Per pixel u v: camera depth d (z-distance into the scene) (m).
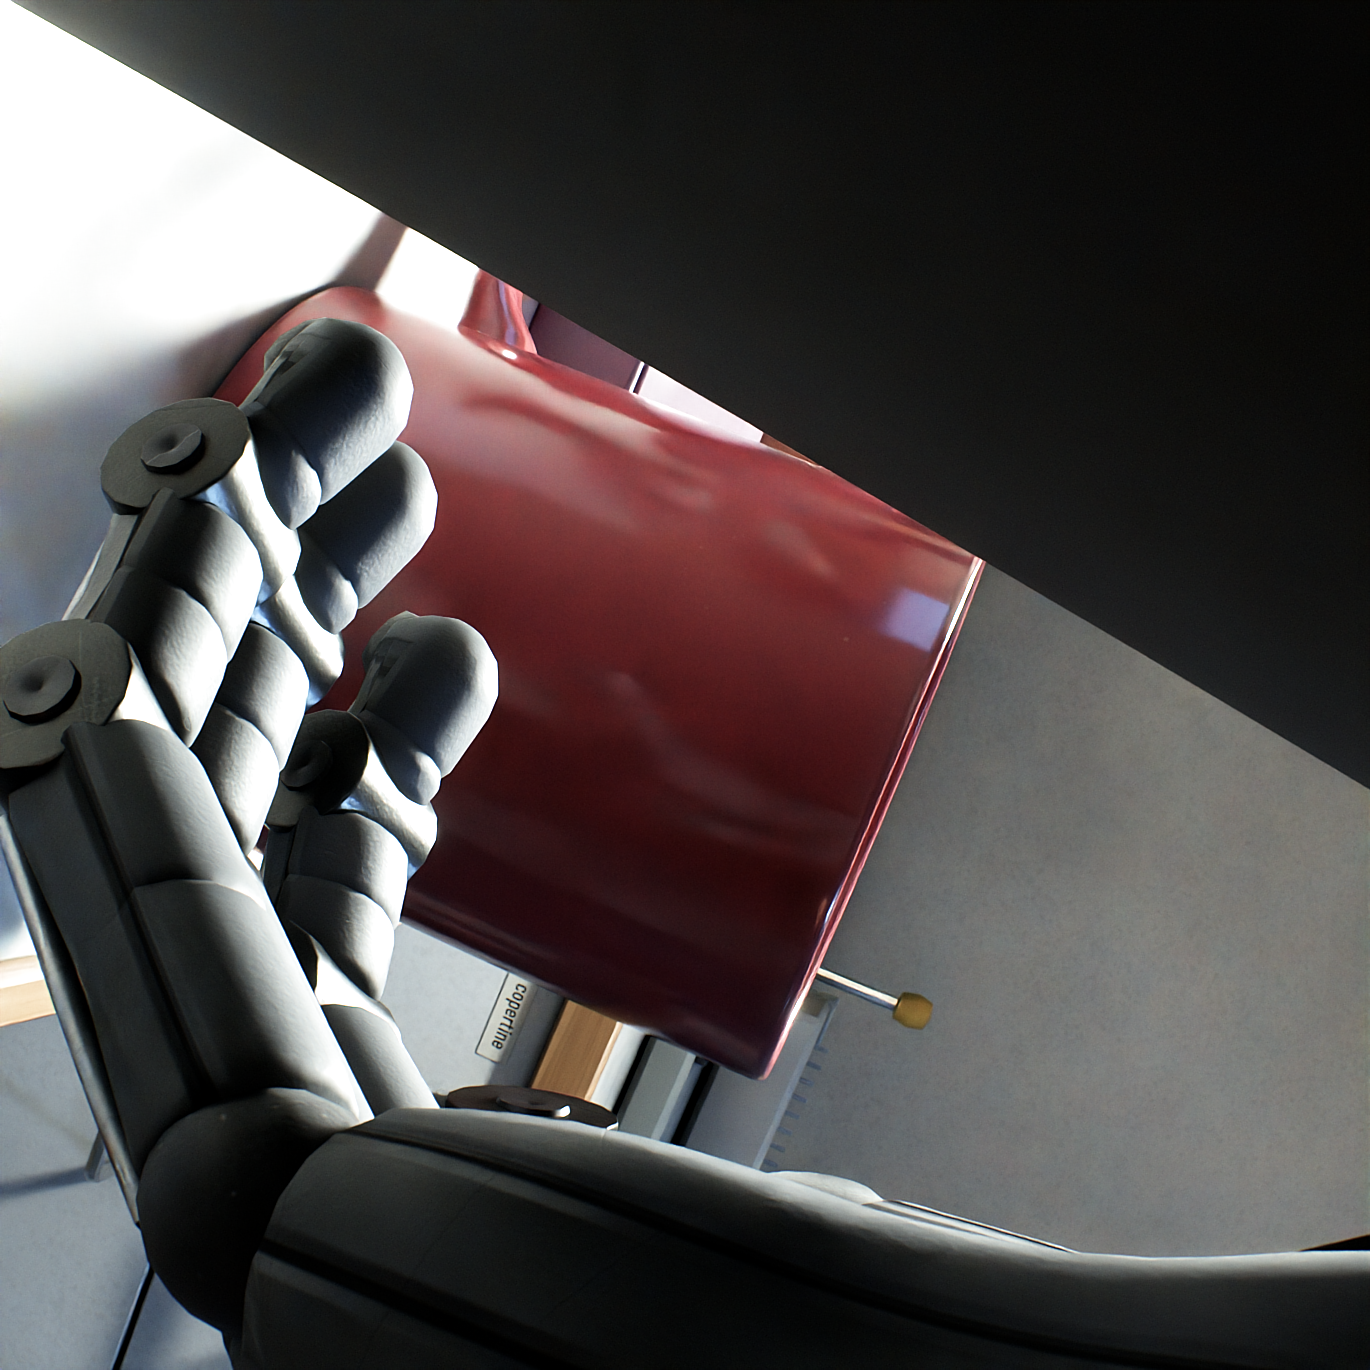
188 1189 0.084
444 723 0.156
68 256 0.187
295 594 0.144
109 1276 1.011
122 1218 1.015
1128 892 1.581
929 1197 1.562
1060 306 0.060
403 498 0.150
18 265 0.178
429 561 0.223
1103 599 0.083
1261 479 0.062
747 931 0.216
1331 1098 1.535
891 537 0.234
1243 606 0.072
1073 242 0.057
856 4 0.053
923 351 0.068
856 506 0.238
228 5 0.074
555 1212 0.075
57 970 0.102
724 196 0.066
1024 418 0.068
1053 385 0.064
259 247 0.230
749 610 0.221
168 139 0.197
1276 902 1.565
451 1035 1.010
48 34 0.166
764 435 0.657
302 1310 0.078
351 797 0.148
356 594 0.149
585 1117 0.144
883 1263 0.073
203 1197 0.084
